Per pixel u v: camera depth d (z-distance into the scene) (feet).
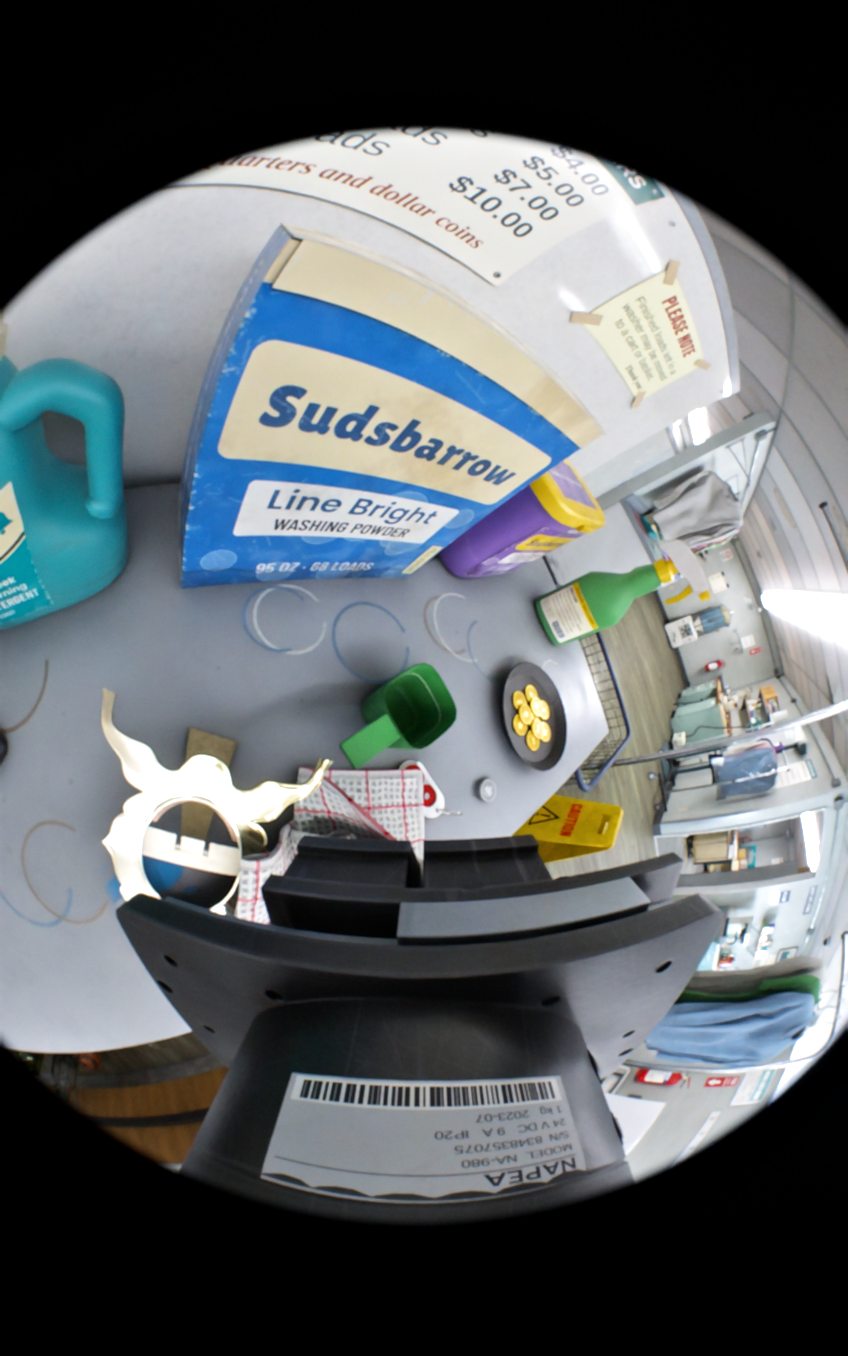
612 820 3.781
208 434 0.359
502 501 0.853
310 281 0.177
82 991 0.250
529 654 1.578
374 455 0.553
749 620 15.042
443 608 1.300
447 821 1.037
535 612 1.734
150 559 0.693
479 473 0.698
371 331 0.283
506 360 0.367
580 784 2.885
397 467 0.608
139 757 0.463
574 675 1.818
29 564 0.323
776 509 5.715
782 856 11.955
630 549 6.652
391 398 0.421
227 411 0.335
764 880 6.153
